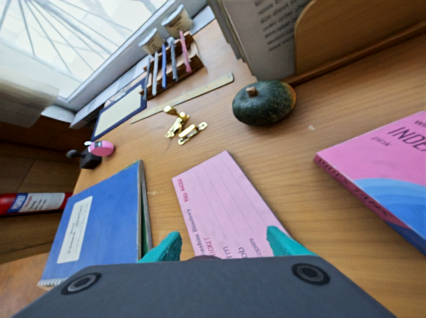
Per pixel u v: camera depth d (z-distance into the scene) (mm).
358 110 136
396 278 89
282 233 79
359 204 110
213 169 182
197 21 466
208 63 317
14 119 588
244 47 154
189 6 480
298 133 156
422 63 126
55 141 1008
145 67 452
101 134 475
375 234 100
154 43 480
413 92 121
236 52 215
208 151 210
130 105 449
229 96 237
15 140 935
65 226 309
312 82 172
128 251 187
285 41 149
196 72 328
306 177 135
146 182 254
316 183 129
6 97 498
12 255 760
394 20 127
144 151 300
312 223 119
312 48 142
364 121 130
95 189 312
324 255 108
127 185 255
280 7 128
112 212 243
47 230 903
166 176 234
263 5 127
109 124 475
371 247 99
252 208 140
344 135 134
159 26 522
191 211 173
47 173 1022
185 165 222
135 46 576
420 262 87
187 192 188
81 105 841
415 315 81
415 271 87
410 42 138
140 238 191
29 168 961
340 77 158
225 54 297
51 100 577
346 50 149
